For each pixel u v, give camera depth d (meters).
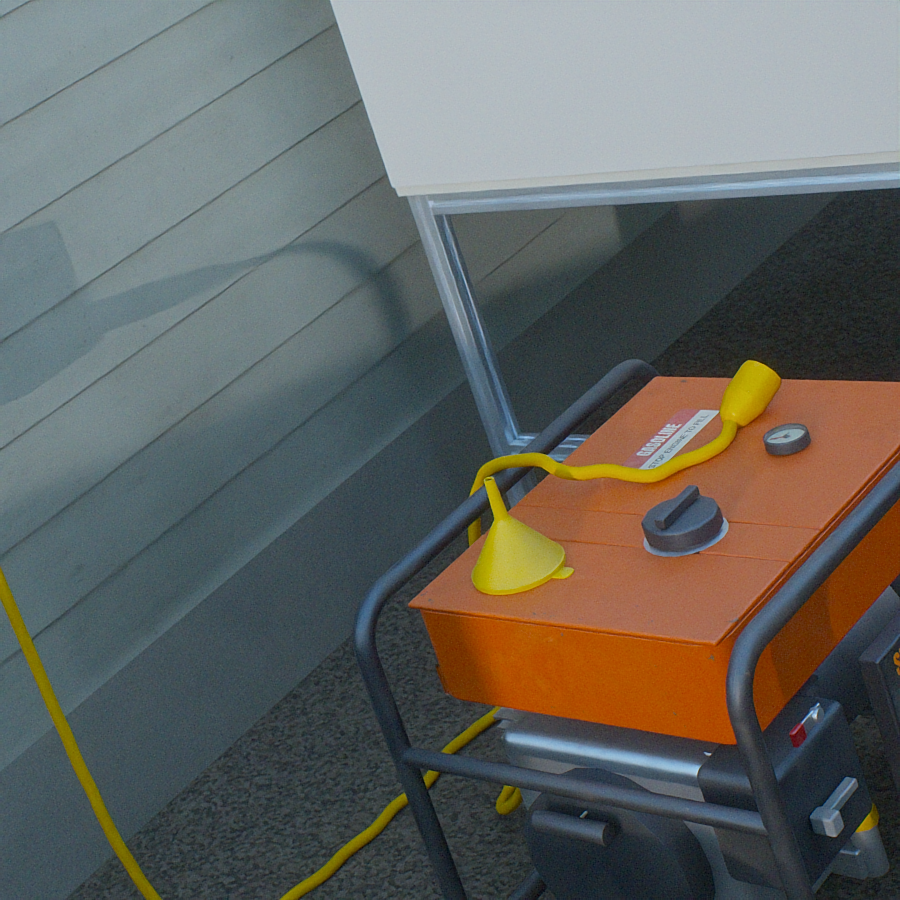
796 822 2.463
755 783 2.361
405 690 3.708
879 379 4.164
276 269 3.811
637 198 3.471
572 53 3.396
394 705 2.734
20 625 3.055
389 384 4.016
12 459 3.410
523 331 4.280
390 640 3.879
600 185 3.504
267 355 3.799
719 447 2.773
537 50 3.435
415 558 2.762
